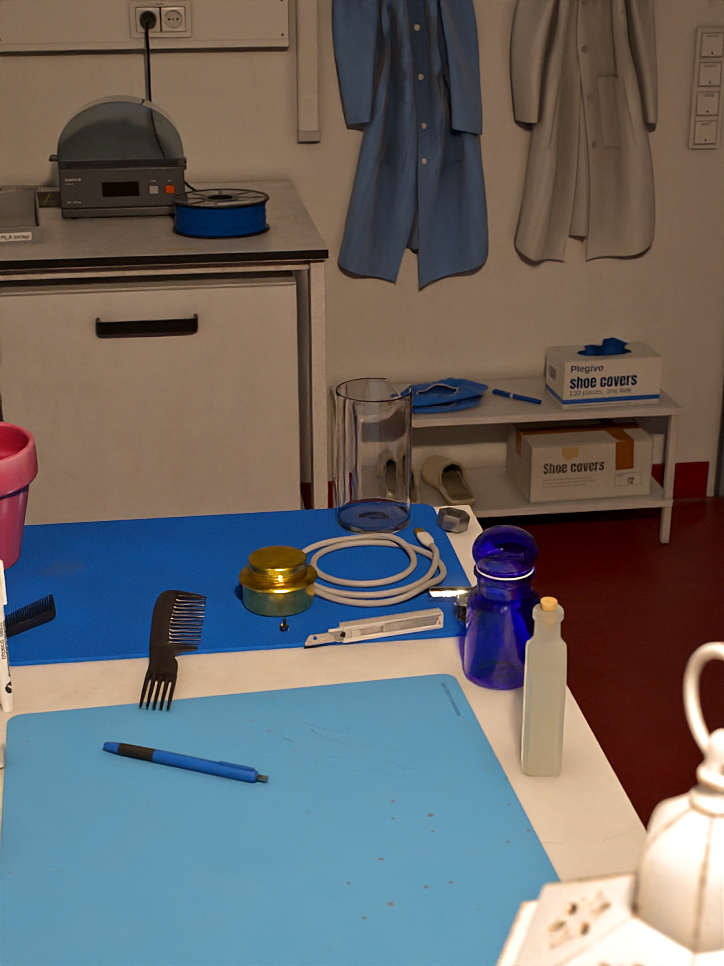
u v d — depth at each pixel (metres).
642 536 3.797
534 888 0.997
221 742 1.172
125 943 0.944
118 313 2.892
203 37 3.355
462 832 1.057
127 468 3.012
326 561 1.490
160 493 3.042
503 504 3.673
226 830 1.060
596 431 3.732
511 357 3.825
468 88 3.457
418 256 3.691
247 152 3.538
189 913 0.972
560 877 1.013
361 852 1.035
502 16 3.504
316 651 1.321
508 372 3.839
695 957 0.537
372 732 1.186
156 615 1.361
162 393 2.965
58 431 2.963
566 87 3.558
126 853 1.034
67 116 3.449
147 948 0.939
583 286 3.781
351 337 3.744
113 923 0.963
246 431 3.019
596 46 3.535
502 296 3.761
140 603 1.401
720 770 0.541
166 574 1.462
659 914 0.547
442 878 1.007
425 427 3.862
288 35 3.387
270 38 3.377
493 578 1.223
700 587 3.513
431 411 3.568
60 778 1.123
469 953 0.935
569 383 3.576
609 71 3.551
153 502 3.047
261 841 1.048
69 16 3.298
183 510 3.063
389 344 3.765
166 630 1.336
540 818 1.078
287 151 3.551
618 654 3.202
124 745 1.150
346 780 1.121
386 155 3.540
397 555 1.503
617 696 3.032
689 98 3.640
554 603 1.095
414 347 3.778
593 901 0.595
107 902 0.983
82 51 3.400
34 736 1.180
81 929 0.957
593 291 3.790
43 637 1.336
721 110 3.651
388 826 1.065
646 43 3.479
